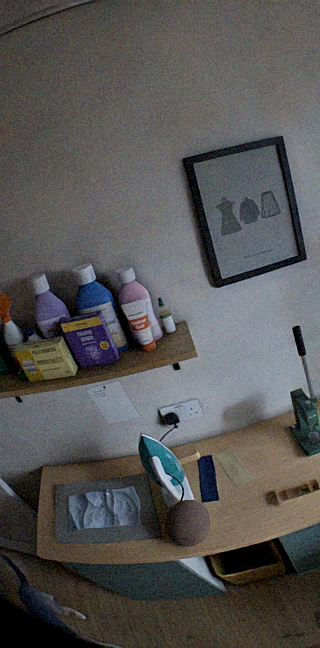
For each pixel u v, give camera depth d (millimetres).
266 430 1238
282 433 1203
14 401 1011
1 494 881
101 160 977
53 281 996
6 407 1003
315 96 1112
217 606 829
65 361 876
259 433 1229
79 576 933
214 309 1152
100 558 624
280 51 1053
